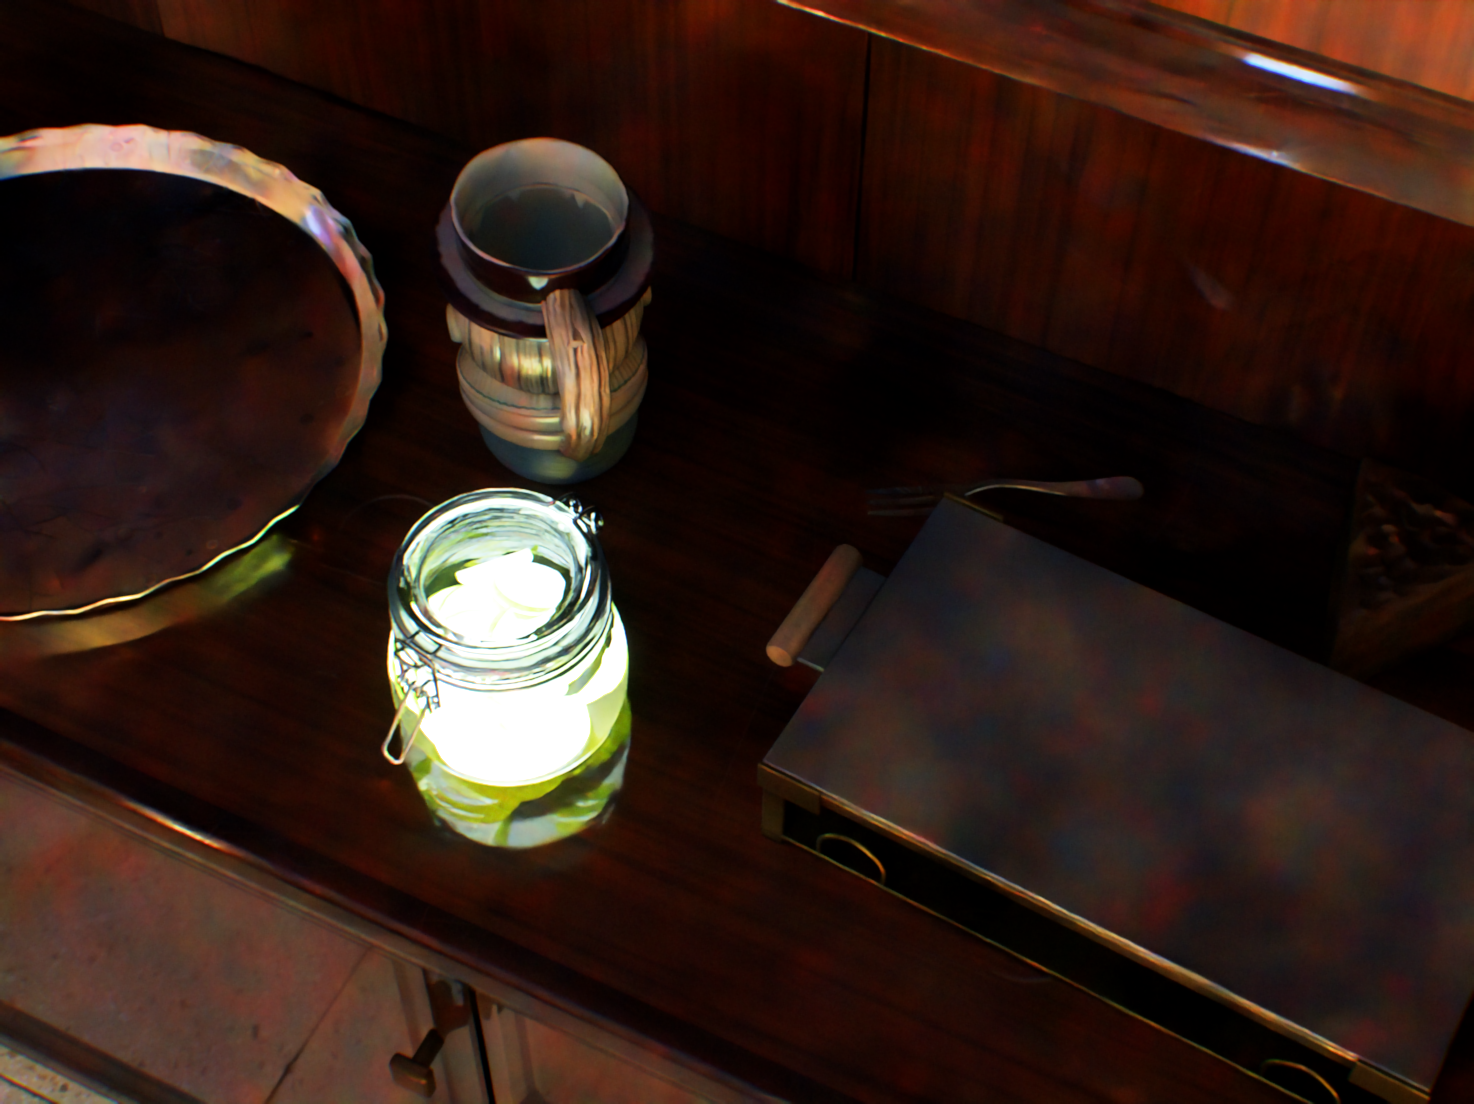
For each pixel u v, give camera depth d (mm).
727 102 1194
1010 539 1062
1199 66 610
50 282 1240
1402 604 1042
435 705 1004
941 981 994
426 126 1319
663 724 1073
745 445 1178
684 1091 1033
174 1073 1389
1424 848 964
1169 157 1087
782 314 1234
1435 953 934
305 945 1131
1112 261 1152
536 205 1133
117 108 1330
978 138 1133
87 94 1337
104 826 1138
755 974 995
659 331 1226
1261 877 955
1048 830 968
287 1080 1299
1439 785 983
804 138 1187
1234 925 941
